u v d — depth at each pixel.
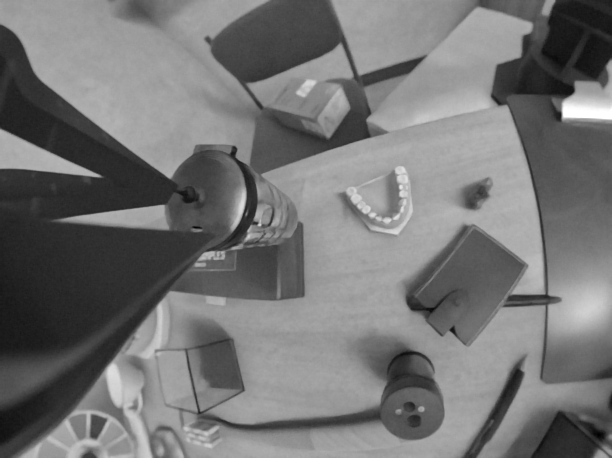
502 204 0.165
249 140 1.273
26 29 0.221
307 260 0.243
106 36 0.458
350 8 0.736
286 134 0.671
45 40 0.279
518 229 0.153
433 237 0.190
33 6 0.216
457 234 0.180
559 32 0.122
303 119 0.546
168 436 0.243
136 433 0.278
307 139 0.626
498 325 0.141
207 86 0.972
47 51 0.292
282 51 0.562
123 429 0.261
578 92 0.123
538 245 0.140
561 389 0.092
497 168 0.174
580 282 0.109
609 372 0.070
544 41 0.159
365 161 0.244
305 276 0.239
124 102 0.547
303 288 0.229
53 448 0.137
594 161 0.118
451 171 0.197
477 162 0.186
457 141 0.200
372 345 0.187
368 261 0.213
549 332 0.114
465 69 0.288
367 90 1.179
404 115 0.320
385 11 0.739
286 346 0.224
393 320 0.186
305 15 0.441
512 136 0.172
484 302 0.138
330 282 0.224
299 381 0.205
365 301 0.203
